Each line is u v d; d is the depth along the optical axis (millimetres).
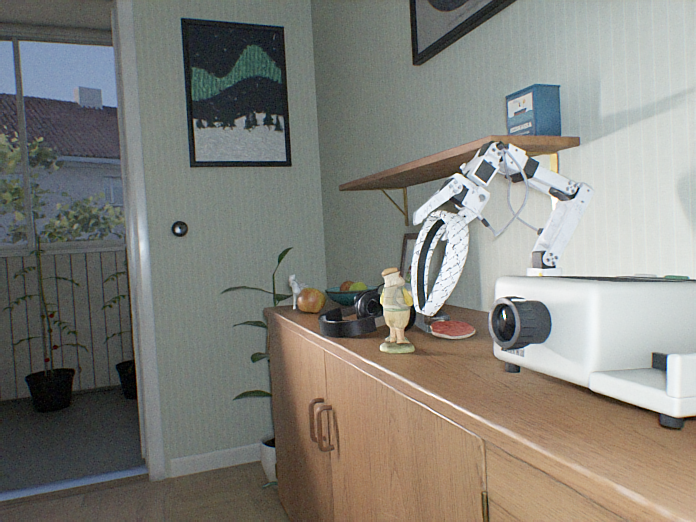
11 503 2122
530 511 507
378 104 1841
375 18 1819
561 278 617
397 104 1706
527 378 696
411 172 1289
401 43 1654
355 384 930
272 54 2388
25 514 2026
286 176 2436
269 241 2414
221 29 2309
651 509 371
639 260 904
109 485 2236
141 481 2257
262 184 2399
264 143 2382
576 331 540
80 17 3497
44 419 3178
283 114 2408
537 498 496
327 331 1067
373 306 1202
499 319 592
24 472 2418
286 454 1480
